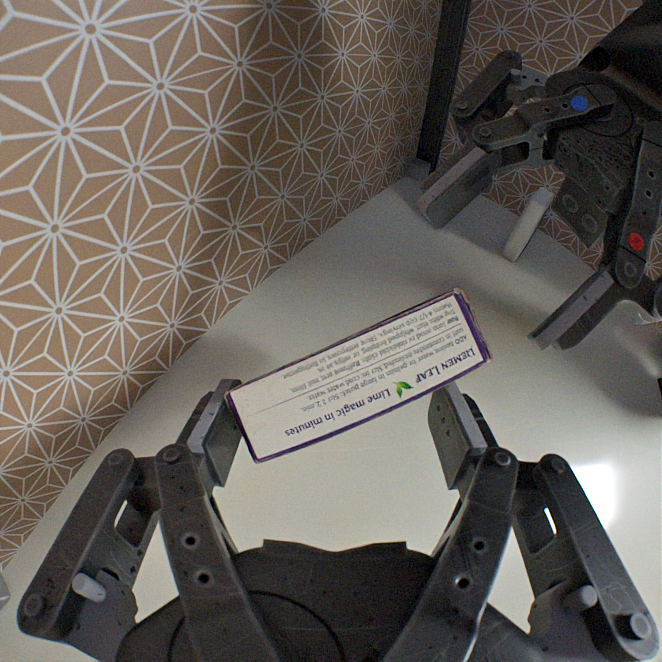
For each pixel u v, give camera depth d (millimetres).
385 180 352
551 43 139
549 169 271
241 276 240
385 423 202
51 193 77
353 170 278
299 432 86
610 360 227
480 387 215
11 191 59
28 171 61
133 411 199
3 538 96
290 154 195
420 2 145
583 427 190
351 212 332
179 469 65
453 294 88
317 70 150
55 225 87
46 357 113
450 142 349
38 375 111
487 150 85
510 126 75
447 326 87
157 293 173
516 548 144
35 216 75
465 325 86
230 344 234
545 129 66
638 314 59
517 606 116
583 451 178
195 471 65
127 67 67
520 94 76
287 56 125
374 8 127
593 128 55
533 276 289
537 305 264
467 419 82
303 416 87
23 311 90
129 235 131
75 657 75
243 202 191
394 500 172
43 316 103
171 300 187
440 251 299
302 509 169
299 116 174
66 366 129
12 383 95
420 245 303
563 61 147
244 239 216
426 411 206
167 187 133
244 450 190
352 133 235
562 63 150
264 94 138
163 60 77
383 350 88
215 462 80
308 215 266
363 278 273
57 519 138
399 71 213
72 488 157
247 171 175
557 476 55
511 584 128
